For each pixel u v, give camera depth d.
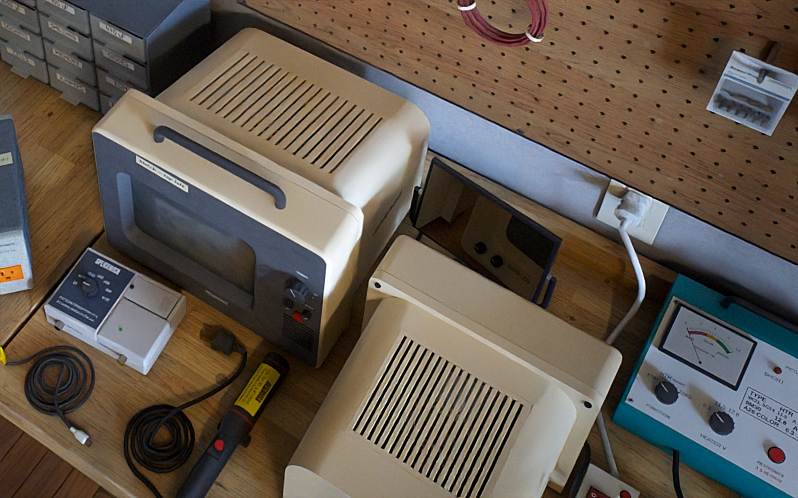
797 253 1.374
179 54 1.692
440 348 1.293
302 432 1.452
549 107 1.447
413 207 1.540
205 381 1.496
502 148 1.588
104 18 1.608
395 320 1.316
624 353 1.525
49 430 1.455
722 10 1.218
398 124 1.508
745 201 1.367
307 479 1.258
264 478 1.415
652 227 1.513
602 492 1.376
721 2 1.213
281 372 1.473
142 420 1.455
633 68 1.332
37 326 1.549
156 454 1.423
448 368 1.280
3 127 1.602
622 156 1.430
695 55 1.273
